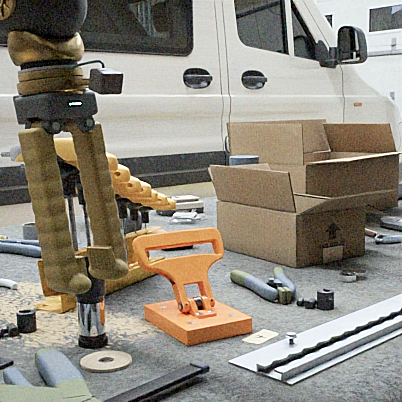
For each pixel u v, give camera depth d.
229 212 1.259
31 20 0.610
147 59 3.210
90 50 2.981
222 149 3.608
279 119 3.905
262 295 0.945
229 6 3.569
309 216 1.122
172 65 3.317
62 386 0.603
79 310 0.758
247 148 1.555
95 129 0.688
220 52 3.537
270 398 0.623
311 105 4.072
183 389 0.647
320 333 0.793
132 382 0.666
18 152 0.895
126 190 0.938
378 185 1.713
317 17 4.081
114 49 3.070
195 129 3.468
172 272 0.826
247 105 3.690
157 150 3.302
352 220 1.184
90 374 0.688
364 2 6.695
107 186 0.703
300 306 0.911
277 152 1.499
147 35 5.420
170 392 0.640
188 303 0.817
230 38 3.580
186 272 0.834
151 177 3.286
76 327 0.838
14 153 0.902
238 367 0.700
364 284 1.019
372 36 6.687
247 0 7.927
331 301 0.890
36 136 0.627
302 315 0.871
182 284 0.825
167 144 3.344
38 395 0.586
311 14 4.042
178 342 0.778
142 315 0.884
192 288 1.013
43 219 0.647
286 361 0.707
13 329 0.805
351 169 1.601
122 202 1.021
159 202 1.027
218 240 0.874
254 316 0.871
